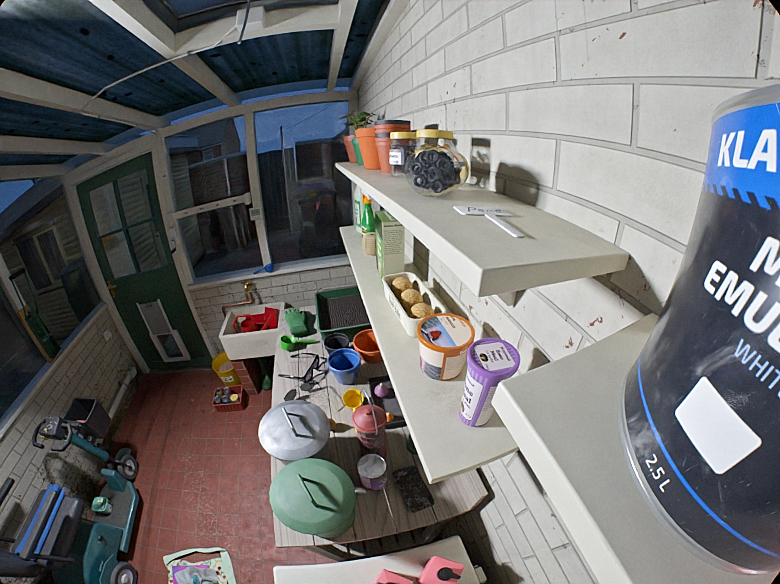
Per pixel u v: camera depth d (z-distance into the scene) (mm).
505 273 165
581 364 137
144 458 1229
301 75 1204
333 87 1324
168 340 2477
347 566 450
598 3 110
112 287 1507
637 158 161
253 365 2023
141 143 1141
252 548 916
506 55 280
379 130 569
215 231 5150
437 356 456
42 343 754
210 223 5028
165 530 836
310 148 4894
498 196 384
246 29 510
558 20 166
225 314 1961
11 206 1035
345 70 1227
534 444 103
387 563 461
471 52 353
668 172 133
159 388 1867
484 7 264
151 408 1651
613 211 211
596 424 99
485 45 311
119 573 430
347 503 465
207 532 926
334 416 885
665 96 105
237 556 848
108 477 828
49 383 769
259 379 2102
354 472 698
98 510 643
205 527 951
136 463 1136
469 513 649
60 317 2042
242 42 670
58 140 599
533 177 326
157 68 590
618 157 184
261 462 1454
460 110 458
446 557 466
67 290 1525
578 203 259
